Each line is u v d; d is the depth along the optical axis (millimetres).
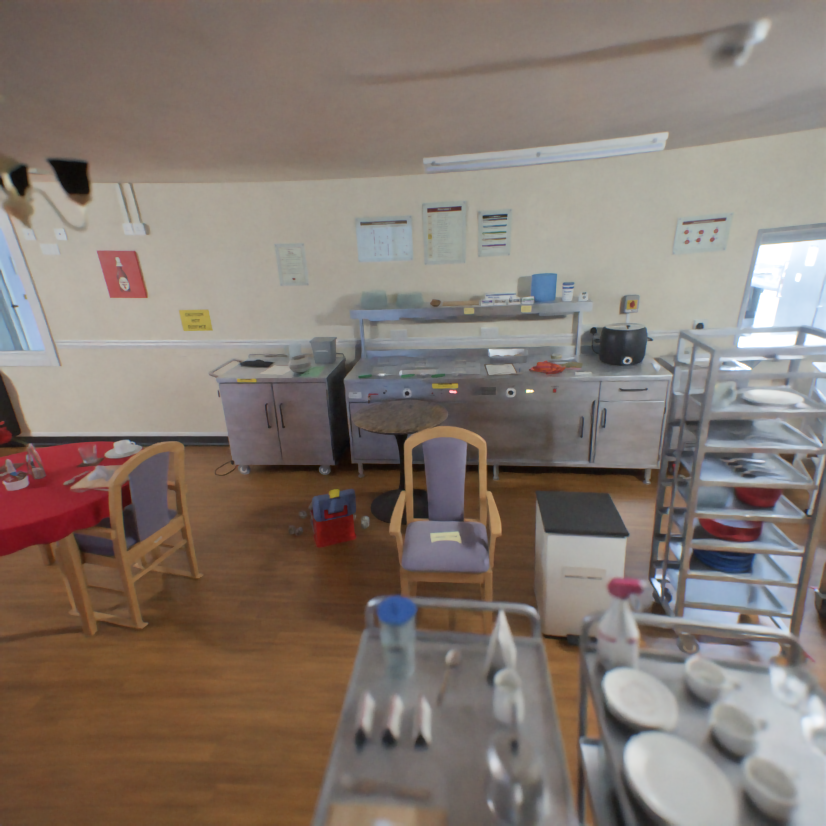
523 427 4173
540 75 1393
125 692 2623
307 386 4203
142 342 5027
